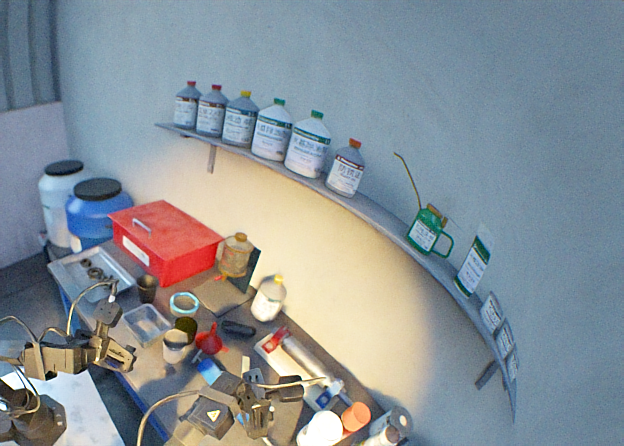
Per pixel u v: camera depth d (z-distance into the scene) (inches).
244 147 28.89
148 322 40.97
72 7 36.34
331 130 22.58
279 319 41.89
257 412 21.40
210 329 36.62
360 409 23.90
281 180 32.57
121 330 40.20
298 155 22.86
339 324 35.29
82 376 40.93
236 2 15.99
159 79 38.14
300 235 34.61
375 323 29.96
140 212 48.97
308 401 32.86
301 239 34.78
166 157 49.02
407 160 16.61
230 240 46.84
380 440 22.87
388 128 16.20
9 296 92.68
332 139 23.22
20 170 80.18
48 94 69.80
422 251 16.91
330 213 29.04
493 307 10.65
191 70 32.14
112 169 67.30
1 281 97.66
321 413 25.31
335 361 37.11
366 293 29.56
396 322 27.06
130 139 54.73
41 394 38.66
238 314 42.33
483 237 9.29
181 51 30.57
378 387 32.67
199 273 48.04
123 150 59.05
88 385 40.06
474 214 11.21
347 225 27.81
